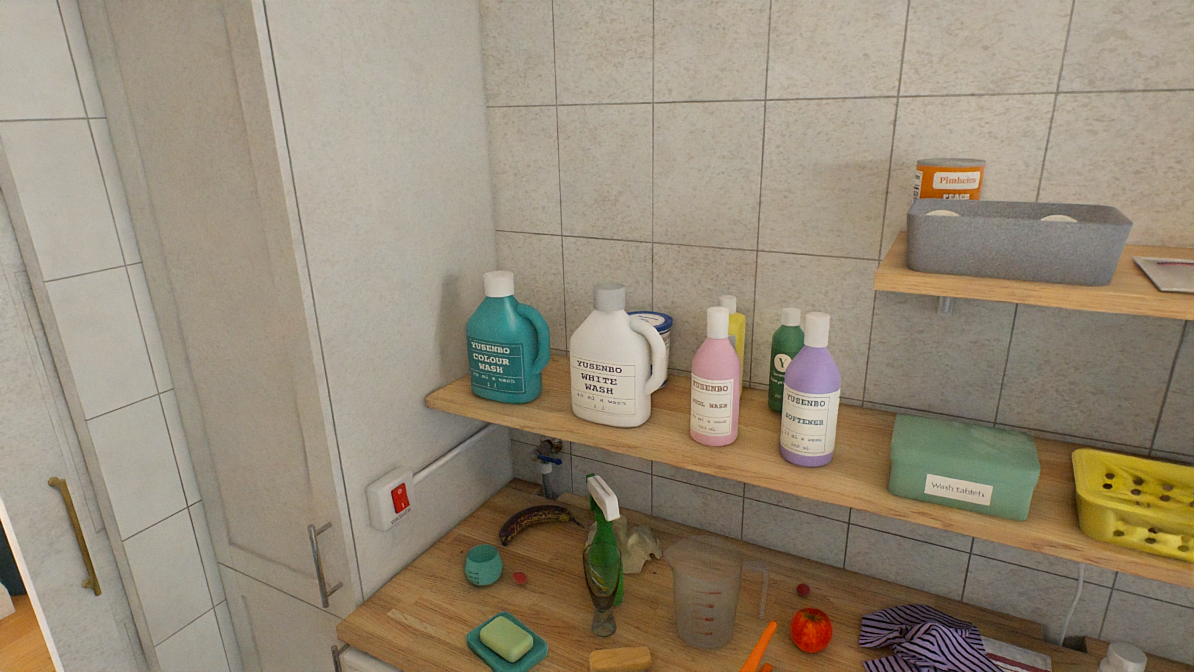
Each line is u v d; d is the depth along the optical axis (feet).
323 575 3.896
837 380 3.127
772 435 3.578
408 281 4.061
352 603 4.056
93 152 3.742
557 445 5.043
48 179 3.576
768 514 4.396
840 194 3.601
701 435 3.470
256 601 4.627
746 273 3.978
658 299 4.306
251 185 3.386
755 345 4.087
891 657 3.520
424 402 4.336
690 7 3.678
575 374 3.732
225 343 3.914
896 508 2.953
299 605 4.365
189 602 4.606
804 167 3.646
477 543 4.586
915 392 3.724
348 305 3.680
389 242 3.883
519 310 3.897
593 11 3.942
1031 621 3.784
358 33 3.496
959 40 3.151
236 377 3.966
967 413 3.628
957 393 3.622
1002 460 2.802
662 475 4.704
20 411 3.769
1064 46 2.977
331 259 3.539
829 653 3.605
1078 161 3.075
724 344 3.351
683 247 4.118
